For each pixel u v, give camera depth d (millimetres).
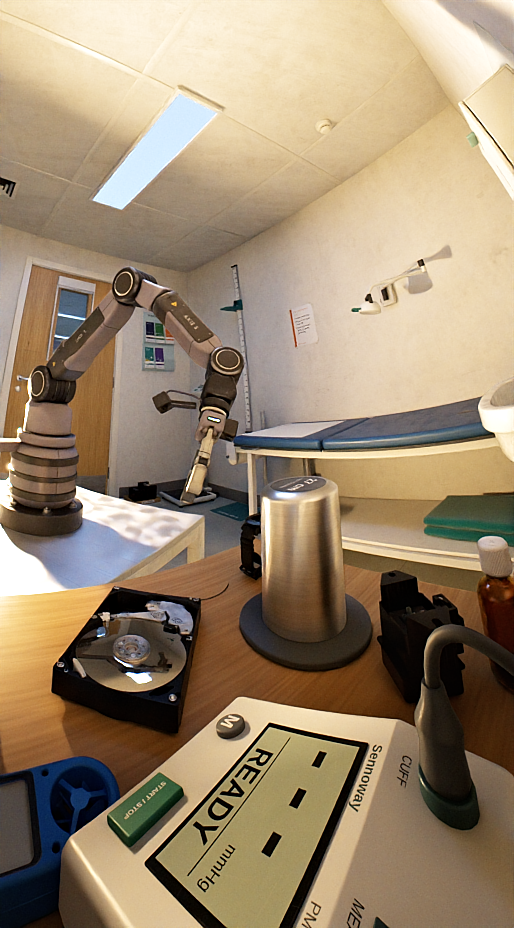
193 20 1290
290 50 1363
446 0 430
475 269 1102
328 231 2118
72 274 2883
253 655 88
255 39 1338
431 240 1395
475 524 382
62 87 1592
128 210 2492
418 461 890
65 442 545
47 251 2894
